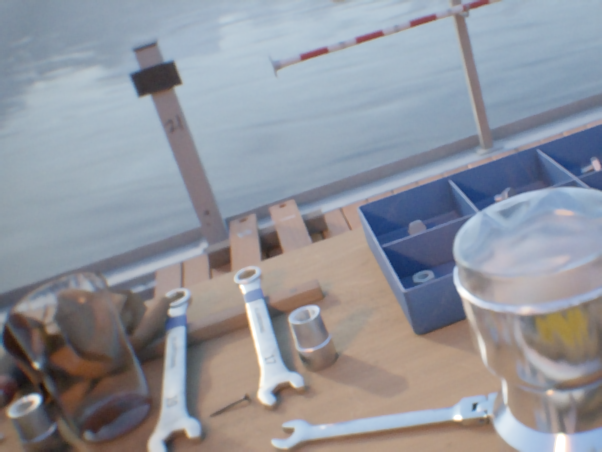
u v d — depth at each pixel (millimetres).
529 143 3196
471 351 651
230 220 3112
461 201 827
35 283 2983
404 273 773
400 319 718
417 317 678
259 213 3135
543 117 3332
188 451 618
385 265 738
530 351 425
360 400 627
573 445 454
